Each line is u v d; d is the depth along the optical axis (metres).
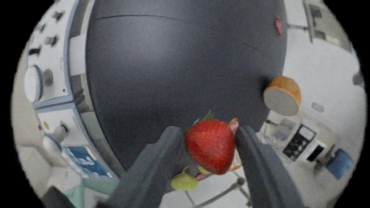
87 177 0.216
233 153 0.063
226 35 0.134
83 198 0.162
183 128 0.192
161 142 0.060
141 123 0.147
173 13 0.088
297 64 1.076
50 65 0.061
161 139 0.064
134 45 0.093
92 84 0.092
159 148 0.054
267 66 0.228
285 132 0.592
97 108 0.109
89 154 0.183
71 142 0.147
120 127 0.135
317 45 0.544
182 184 0.228
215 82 0.173
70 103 0.117
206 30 0.118
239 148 0.066
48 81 0.068
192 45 0.123
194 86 0.158
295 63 1.107
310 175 0.789
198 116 0.194
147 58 0.108
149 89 0.129
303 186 0.671
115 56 0.090
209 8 0.098
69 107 0.117
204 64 0.146
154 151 0.051
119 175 0.270
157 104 0.145
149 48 0.103
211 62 0.150
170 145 0.059
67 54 0.077
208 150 0.061
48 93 0.079
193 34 0.115
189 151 0.071
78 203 0.122
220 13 0.108
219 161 0.058
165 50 0.113
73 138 0.147
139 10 0.070
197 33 0.116
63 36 0.052
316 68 0.749
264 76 0.242
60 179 0.311
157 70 0.122
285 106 0.226
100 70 0.088
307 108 1.064
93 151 0.186
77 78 0.129
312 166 0.820
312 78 0.879
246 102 0.252
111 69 0.095
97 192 0.261
